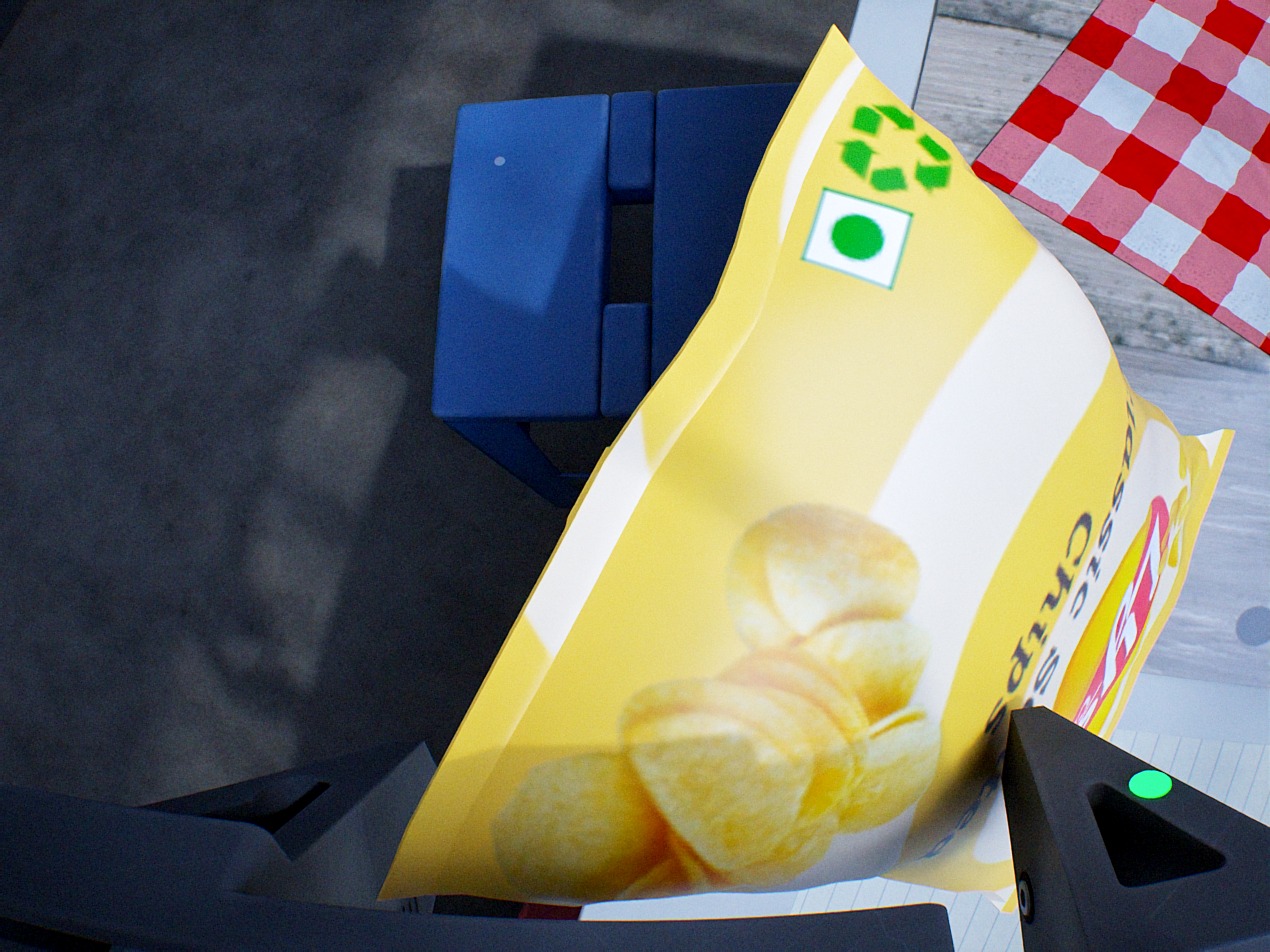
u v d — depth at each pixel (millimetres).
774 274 115
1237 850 85
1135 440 141
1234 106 389
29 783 1048
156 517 1163
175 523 1157
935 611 110
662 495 109
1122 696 188
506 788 97
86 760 1055
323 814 92
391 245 1248
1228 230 371
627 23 1314
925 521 111
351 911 66
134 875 68
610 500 107
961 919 297
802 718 102
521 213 739
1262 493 336
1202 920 77
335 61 1360
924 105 407
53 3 1506
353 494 1143
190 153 1344
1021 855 108
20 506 1192
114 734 1065
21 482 1204
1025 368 120
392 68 1341
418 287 1223
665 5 1317
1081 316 130
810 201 120
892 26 425
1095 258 376
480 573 1093
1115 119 393
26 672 1106
